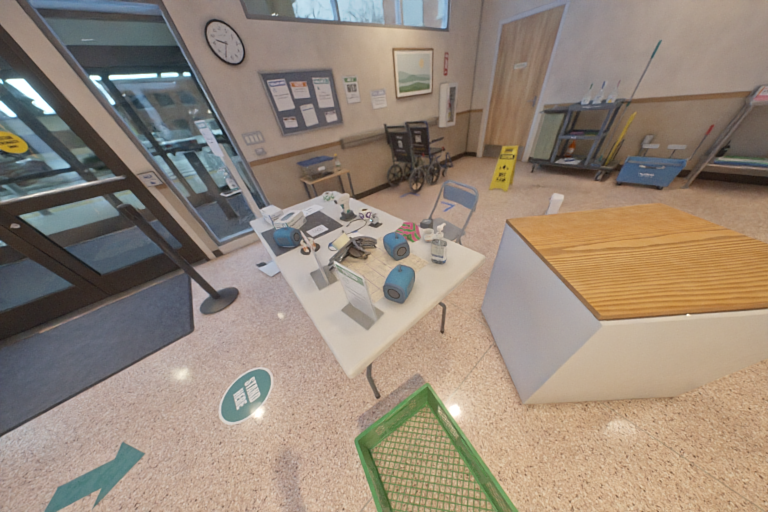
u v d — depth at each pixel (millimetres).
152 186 2003
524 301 964
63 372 1533
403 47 2992
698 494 788
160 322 1821
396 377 1243
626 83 2830
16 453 1160
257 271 2269
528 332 956
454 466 921
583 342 656
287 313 1741
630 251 770
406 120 3557
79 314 2043
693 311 578
